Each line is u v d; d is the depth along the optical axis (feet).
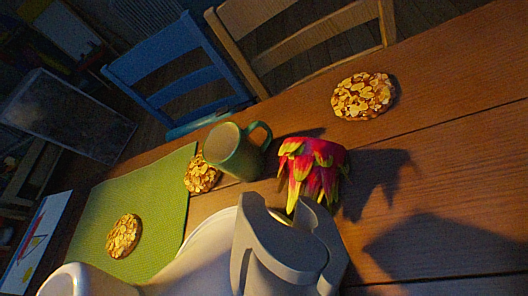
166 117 2.870
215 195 1.490
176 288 0.707
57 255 2.081
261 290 0.466
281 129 1.473
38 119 5.913
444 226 0.866
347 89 1.306
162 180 1.821
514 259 0.744
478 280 0.761
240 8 1.655
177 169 1.792
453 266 0.806
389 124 1.146
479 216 0.832
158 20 9.502
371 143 1.152
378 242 0.944
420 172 0.986
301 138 0.989
